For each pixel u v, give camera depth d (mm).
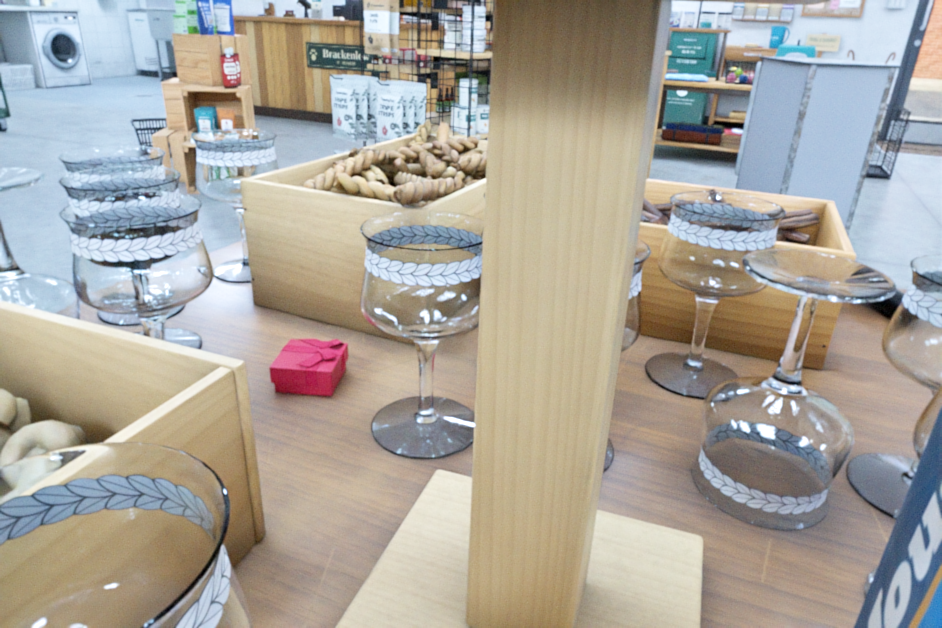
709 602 363
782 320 611
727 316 629
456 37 2739
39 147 4806
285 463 459
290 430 495
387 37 2619
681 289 636
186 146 3677
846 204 3126
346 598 356
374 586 341
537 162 220
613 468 468
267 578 366
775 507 415
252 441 365
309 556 382
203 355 350
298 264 654
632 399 555
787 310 606
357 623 320
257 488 378
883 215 3952
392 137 2657
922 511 163
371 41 2663
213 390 327
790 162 3004
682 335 653
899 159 5737
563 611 295
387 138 2666
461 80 2663
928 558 150
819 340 605
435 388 559
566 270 232
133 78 9375
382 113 2651
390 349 621
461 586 344
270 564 375
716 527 417
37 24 7700
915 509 168
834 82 2875
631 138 207
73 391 398
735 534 412
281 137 5557
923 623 145
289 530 400
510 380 257
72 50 8173
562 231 227
